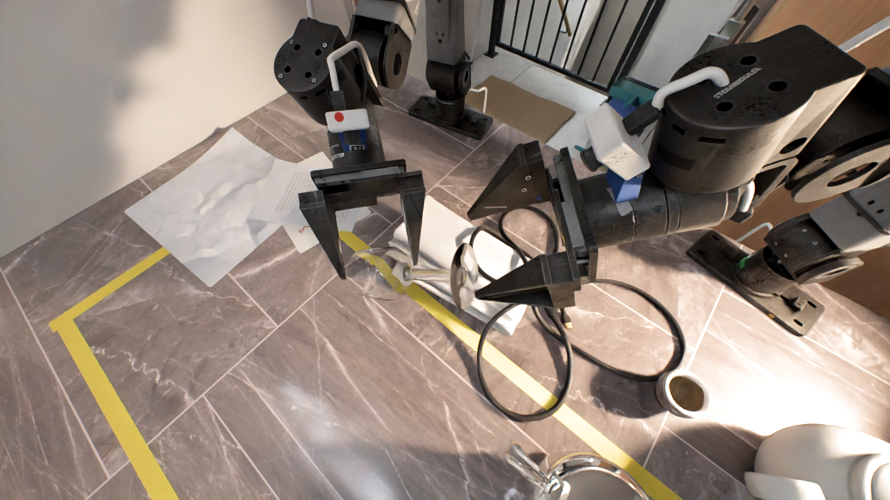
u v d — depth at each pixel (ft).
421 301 1.640
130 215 1.940
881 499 0.902
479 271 1.524
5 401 1.428
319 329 1.574
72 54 1.587
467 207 1.940
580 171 2.076
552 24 9.000
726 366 1.463
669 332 1.544
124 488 1.263
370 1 1.144
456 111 2.198
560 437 1.331
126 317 1.618
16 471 1.296
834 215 1.194
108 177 1.974
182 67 1.947
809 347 1.500
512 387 1.430
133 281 1.719
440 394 1.419
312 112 1.007
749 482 1.039
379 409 1.392
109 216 1.941
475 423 1.361
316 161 2.149
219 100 2.204
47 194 1.805
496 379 1.447
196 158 2.181
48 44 1.514
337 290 1.677
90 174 1.900
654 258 1.748
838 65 0.474
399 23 1.145
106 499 1.246
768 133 0.500
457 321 1.584
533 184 0.977
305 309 1.627
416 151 2.187
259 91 2.374
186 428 1.365
